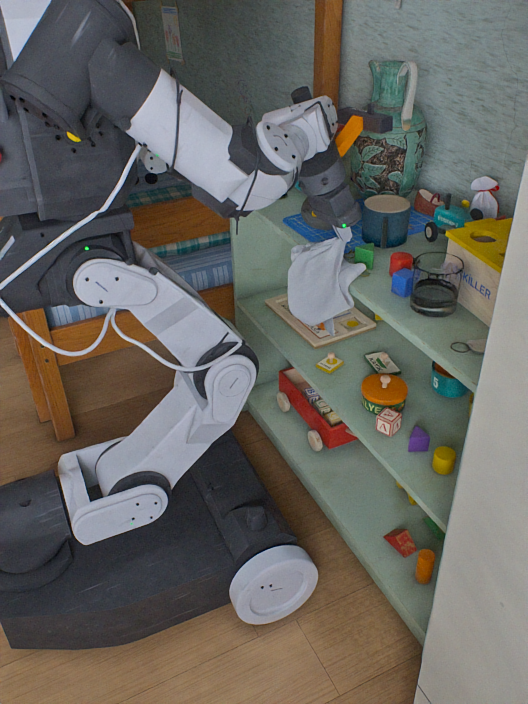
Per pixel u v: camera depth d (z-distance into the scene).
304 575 1.460
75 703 1.359
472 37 1.344
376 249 1.361
